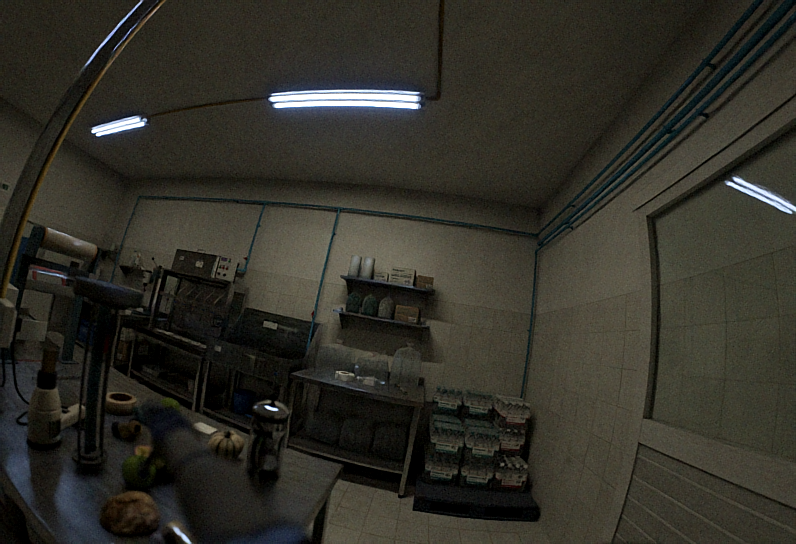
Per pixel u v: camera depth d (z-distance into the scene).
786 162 0.409
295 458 0.775
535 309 2.644
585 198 1.862
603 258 1.563
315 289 2.887
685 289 0.866
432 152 2.330
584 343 1.639
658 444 0.778
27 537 0.321
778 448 0.332
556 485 1.479
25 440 0.306
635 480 0.834
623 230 1.369
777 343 0.432
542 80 1.365
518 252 2.787
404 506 1.654
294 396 1.999
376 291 2.826
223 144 2.567
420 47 1.337
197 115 2.089
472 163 2.371
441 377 2.585
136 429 0.565
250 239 3.098
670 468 0.685
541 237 2.744
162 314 2.975
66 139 2.356
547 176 2.287
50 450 0.333
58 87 1.449
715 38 0.573
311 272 2.935
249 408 2.286
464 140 2.091
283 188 3.210
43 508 0.207
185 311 2.934
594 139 1.689
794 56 0.293
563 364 1.866
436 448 1.878
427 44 1.309
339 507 1.520
